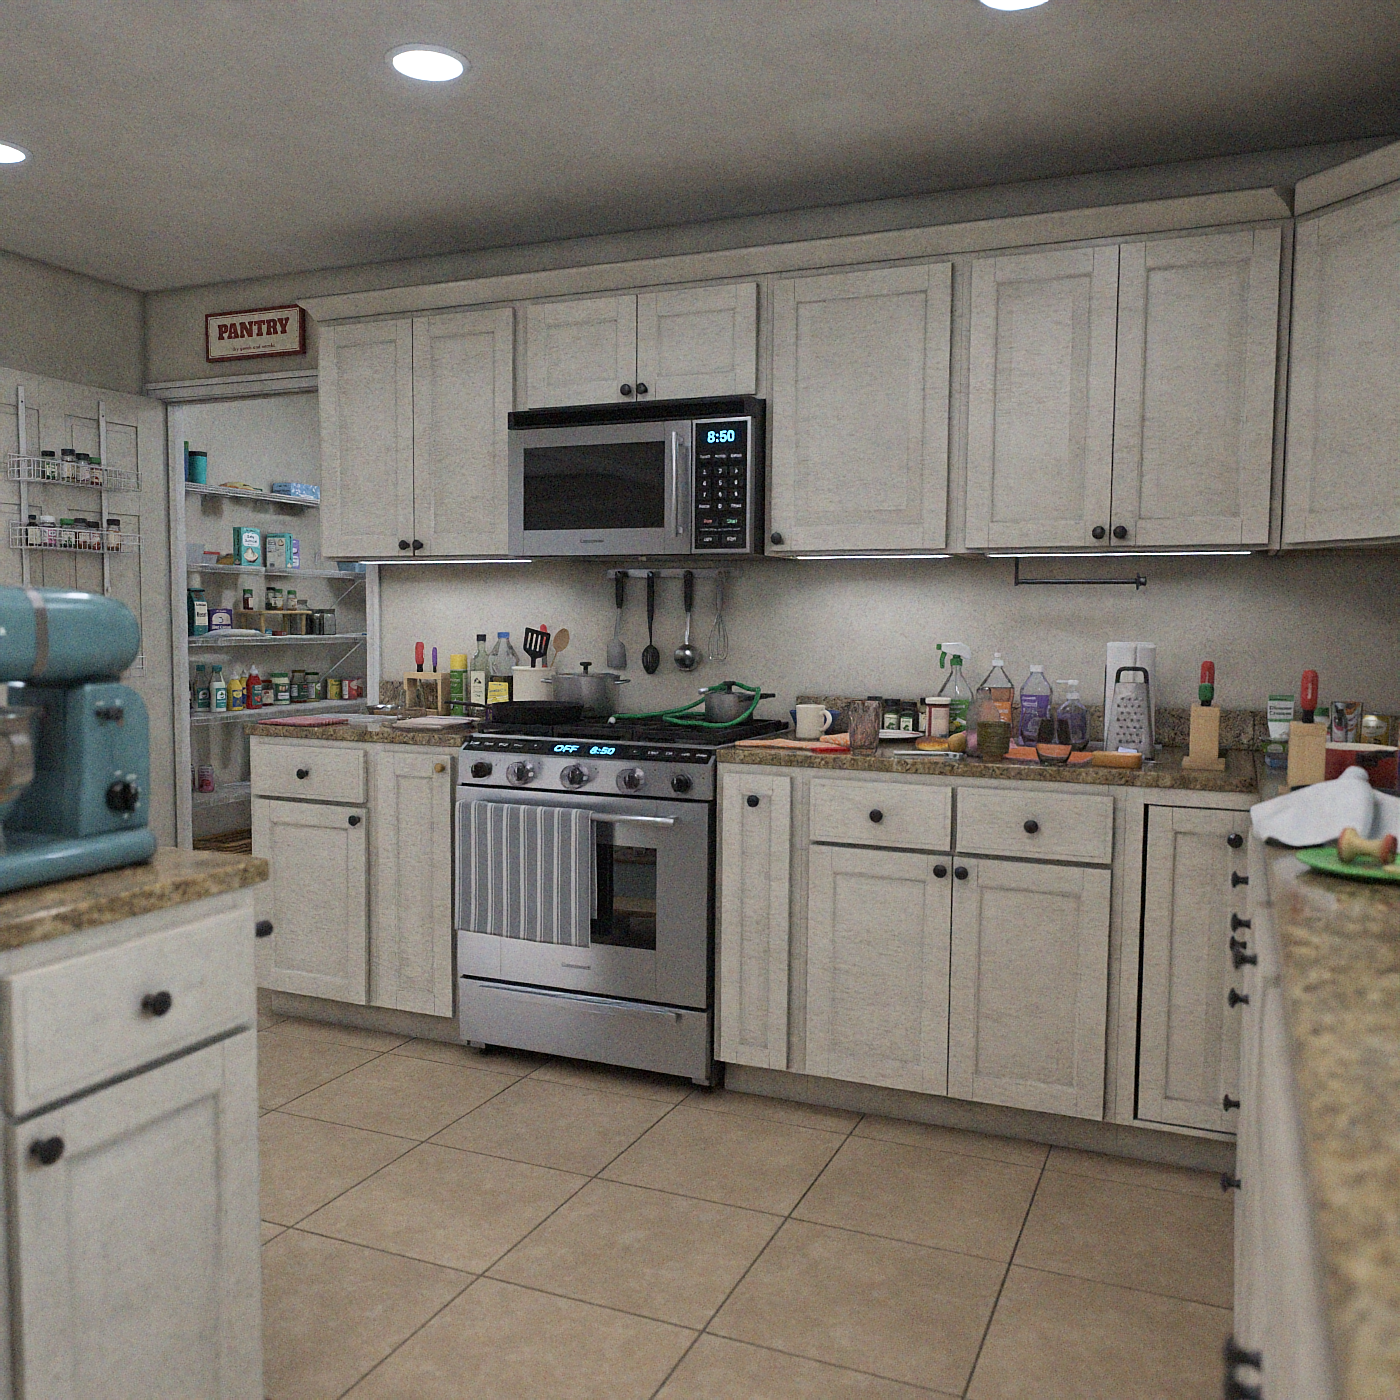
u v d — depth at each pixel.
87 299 4.443
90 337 4.460
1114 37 2.554
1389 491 2.643
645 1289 2.322
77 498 4.317
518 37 2.576
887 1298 2.298
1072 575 3.417
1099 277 3.031
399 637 4.309
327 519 3.990
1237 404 2.935
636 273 3.508
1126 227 3.007
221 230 3.895
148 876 1.589
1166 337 2.982
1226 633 3.274
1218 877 2.730
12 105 2.945
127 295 4.601
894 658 3.628
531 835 3.283
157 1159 1.535
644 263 3.474
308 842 3.688
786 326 3.349
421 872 3.535
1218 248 2.924
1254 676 3.254
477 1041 3.476
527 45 2.612
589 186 3.467
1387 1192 0.738
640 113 2.960
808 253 3.307
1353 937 1.333
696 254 3.410
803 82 2.781
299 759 3.678
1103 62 2.669
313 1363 2.084
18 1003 1.348
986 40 2.572
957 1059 2.958
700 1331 2.191
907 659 3.613
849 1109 3.174
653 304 3.497
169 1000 1.503
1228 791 2.702
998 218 3.090
